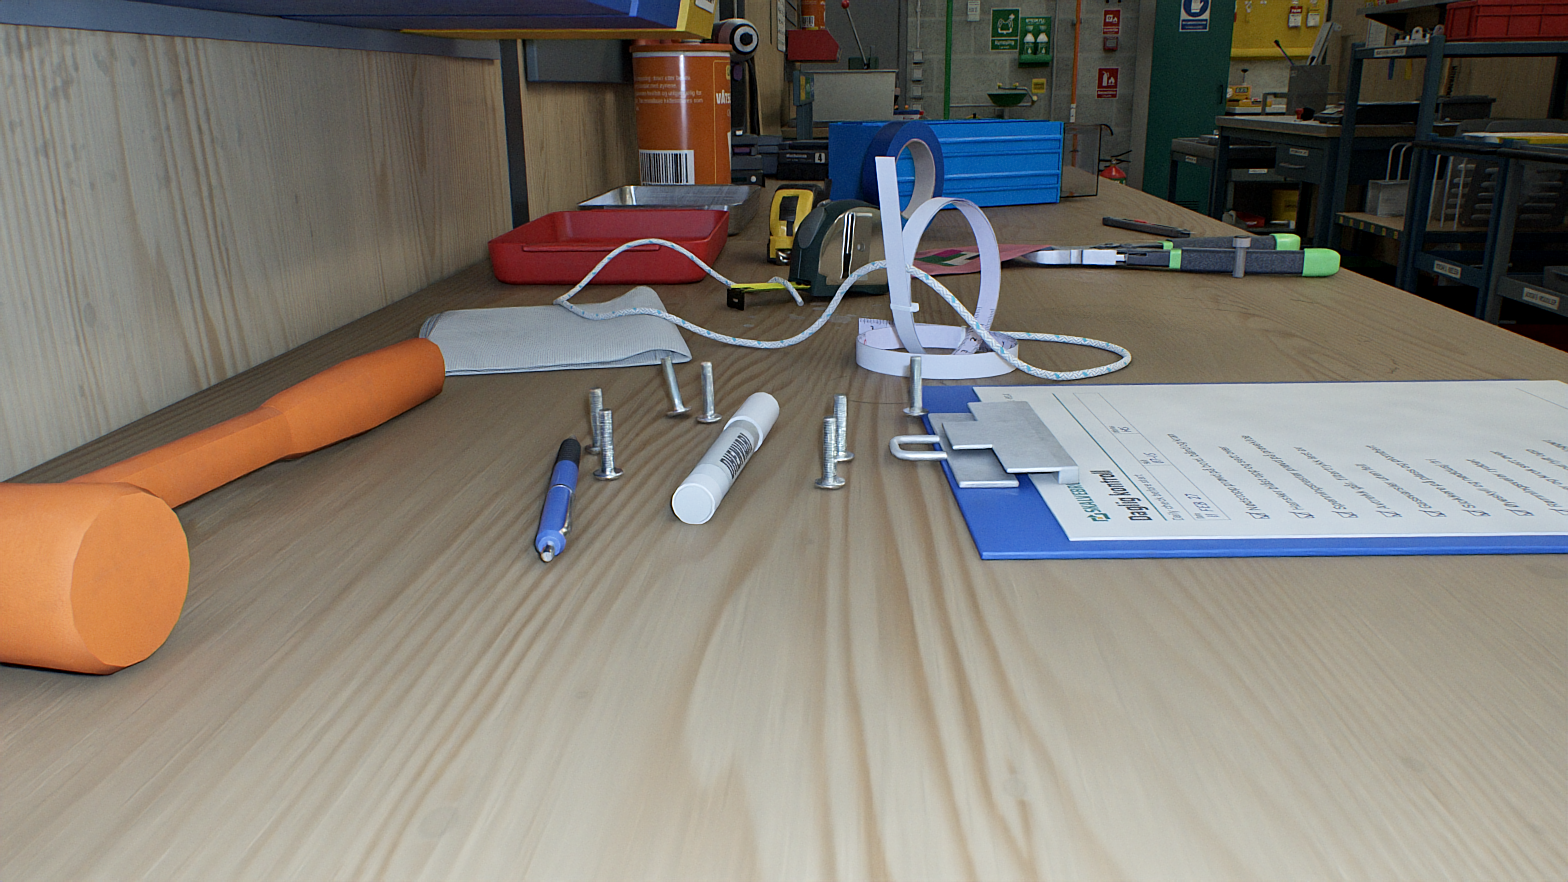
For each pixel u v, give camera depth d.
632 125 1.818
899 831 0.251
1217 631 0.341
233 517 0.442
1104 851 0.243
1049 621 0.348
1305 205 6.474
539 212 1.302
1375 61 5.654
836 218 0.856
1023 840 0.247
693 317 0.818
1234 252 0.964
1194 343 0.718
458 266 1.043
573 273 0.952
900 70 8.281
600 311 0.801
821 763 0.276
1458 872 0.236
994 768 0.273
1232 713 0.296
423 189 0.959
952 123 1.505
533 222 1.101
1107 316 0.804
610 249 0.926
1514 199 3.109
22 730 0.295
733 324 0.792
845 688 0.311
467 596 0.370
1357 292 0.885
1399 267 3.736
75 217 0.536
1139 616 0.351
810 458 0.504
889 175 0.606
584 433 0.544
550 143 1.345
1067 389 0.595
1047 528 0.413
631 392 0.617
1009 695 0.306
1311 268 0.950
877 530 0.421
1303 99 5.932
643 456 0.509
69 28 0.531
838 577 0.381
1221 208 5.656
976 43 8.203
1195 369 0.653
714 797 0.264
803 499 0.454
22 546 0.299
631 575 0.385
